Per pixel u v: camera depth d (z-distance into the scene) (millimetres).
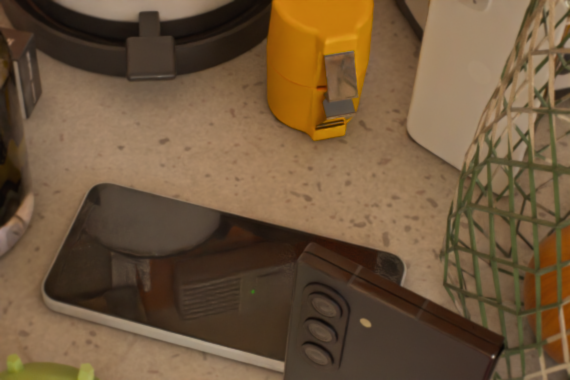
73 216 582
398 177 611
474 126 584
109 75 642
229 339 532
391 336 383
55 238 573
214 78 648
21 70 591
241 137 622
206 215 578
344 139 625
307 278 385
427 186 608
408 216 595
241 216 579
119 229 568
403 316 371
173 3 620
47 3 638
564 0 496
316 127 614
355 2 581
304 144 621
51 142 612
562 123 643
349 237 585
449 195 606
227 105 636
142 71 592
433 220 595
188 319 537
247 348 529
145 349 537
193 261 559
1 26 664
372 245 582
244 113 633
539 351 450
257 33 657
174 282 550
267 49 606
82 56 635
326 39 564
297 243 570
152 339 540
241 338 533
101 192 582
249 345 531
